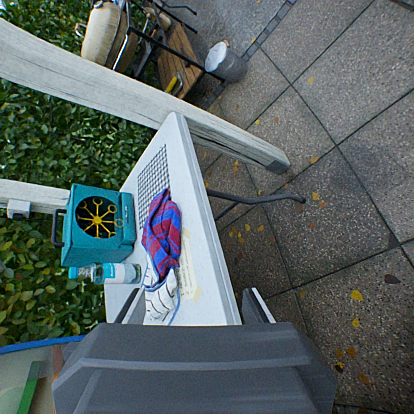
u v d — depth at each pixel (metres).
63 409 0.082
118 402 0.066
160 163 0.703
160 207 0.595
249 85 1.506
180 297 0.524
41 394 0.543
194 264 0.501
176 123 0.665
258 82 1.441
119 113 0.683
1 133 1.180
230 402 0.067
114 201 0.818
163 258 0.526
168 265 0.559
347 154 0.943
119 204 0.882
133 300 0.144
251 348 0.087
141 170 0.824
